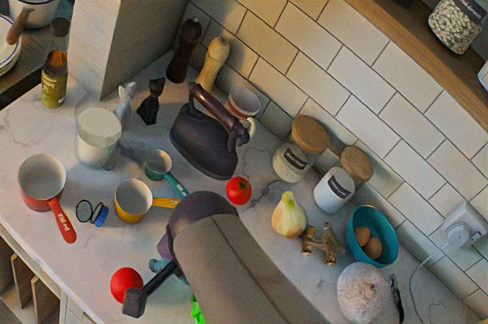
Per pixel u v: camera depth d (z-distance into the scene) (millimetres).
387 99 857
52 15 938
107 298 664
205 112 1013
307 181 1026
